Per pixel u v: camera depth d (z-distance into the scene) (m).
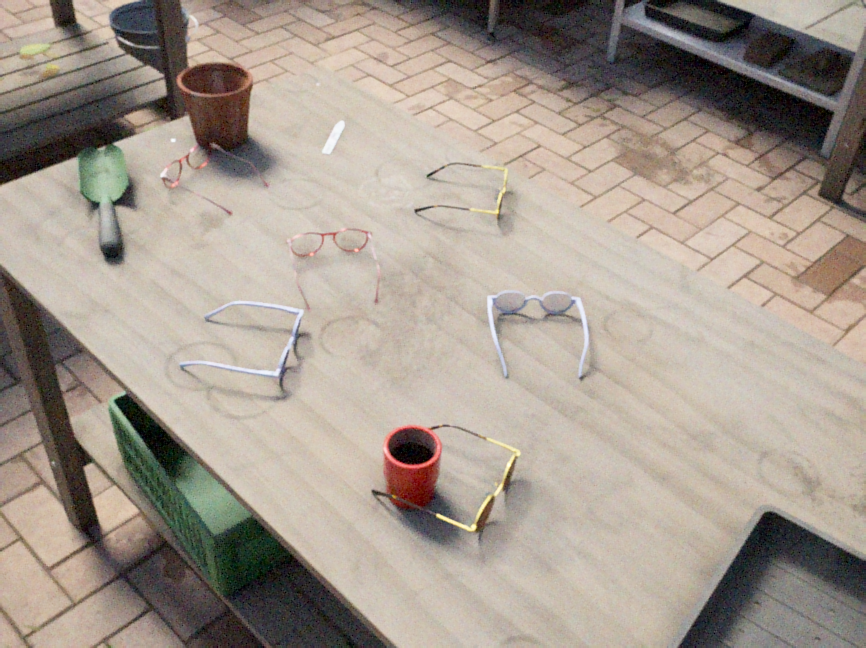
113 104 2.972
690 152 3.394
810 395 1.346
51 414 1.846
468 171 1.738
